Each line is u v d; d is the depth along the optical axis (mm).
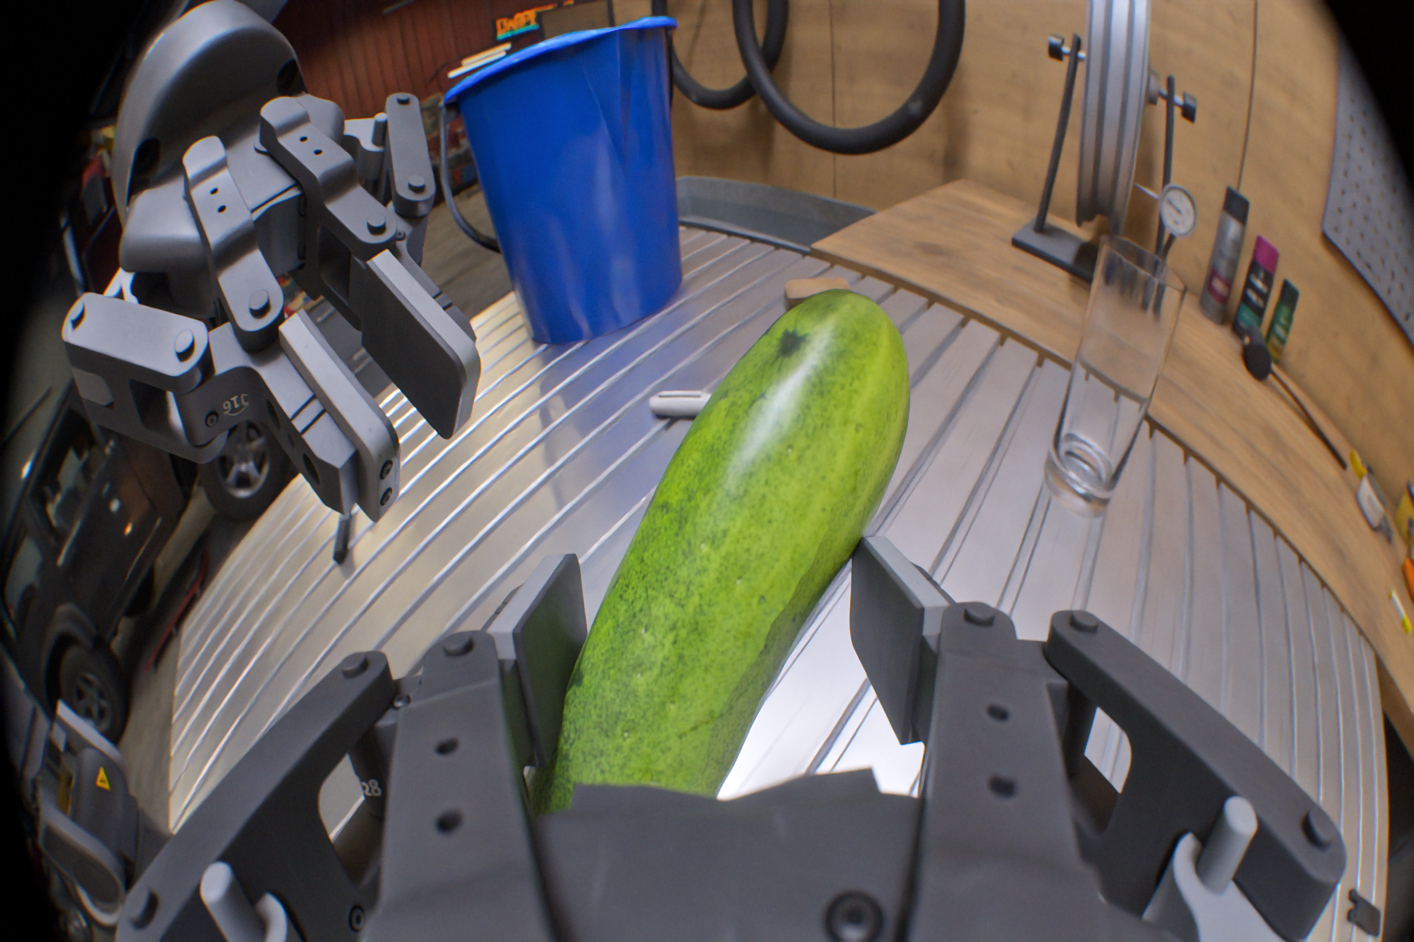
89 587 857
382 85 6158
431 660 60
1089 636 58
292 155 58
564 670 92
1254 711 176
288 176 62
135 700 1352
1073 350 441
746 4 863
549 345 503
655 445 366
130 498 1155
